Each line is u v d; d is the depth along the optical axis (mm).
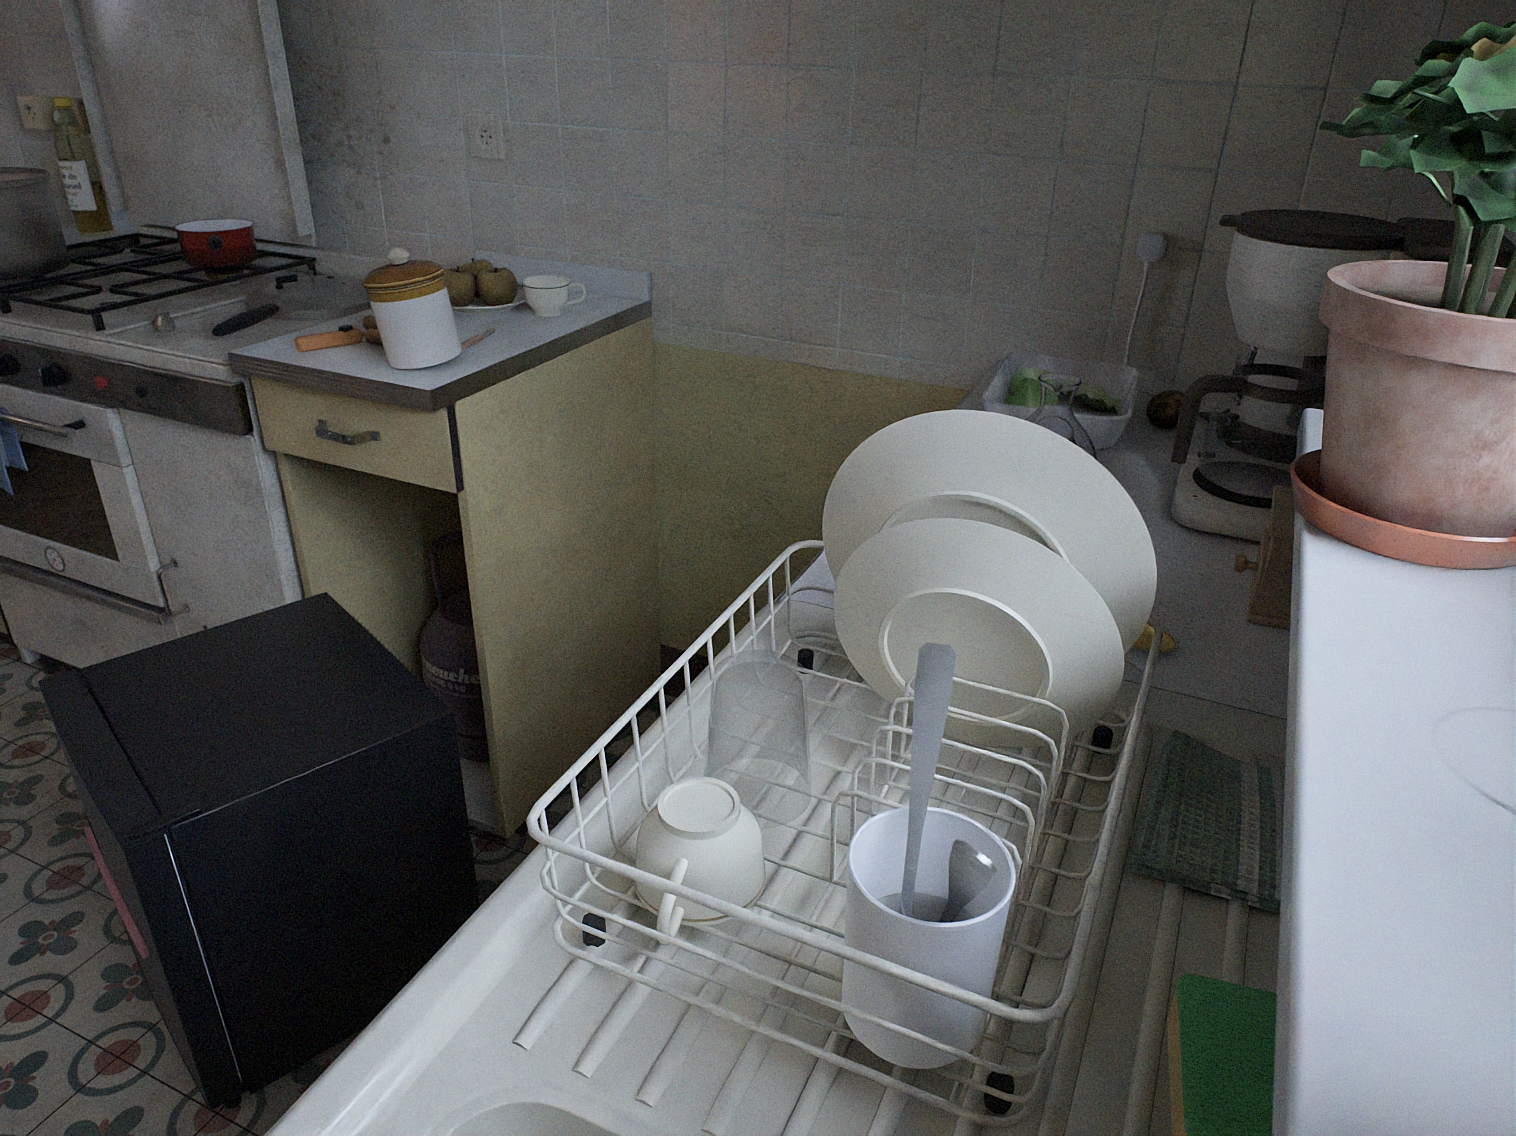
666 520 2154
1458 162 485
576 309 1874
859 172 1696
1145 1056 558
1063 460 674
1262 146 1447
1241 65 1420
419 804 1477
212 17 2026
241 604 1908
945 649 540
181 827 1251
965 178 1631
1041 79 1529
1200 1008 544
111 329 1787
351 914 1466
